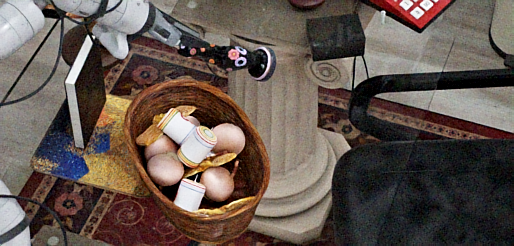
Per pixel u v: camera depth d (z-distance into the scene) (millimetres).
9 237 2006
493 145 3040
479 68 3960
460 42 4035
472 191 2935
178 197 2561
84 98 2669
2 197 2006
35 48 4021
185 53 2356
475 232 2858
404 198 2922
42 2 2108
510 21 3871
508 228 2865
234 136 2604
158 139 2640
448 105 3858
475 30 4071
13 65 3972
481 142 3049
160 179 2576
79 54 2647
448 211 2897
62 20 2089
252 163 2625
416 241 2841
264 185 2512
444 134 3774
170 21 2320
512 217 2885
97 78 2736
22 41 2042
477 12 4126
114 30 2219
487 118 3823
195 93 2706
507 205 2908
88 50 2654
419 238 2847
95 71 2712
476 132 3779
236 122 2663
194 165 2597
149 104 2695
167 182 2582
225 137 2600
